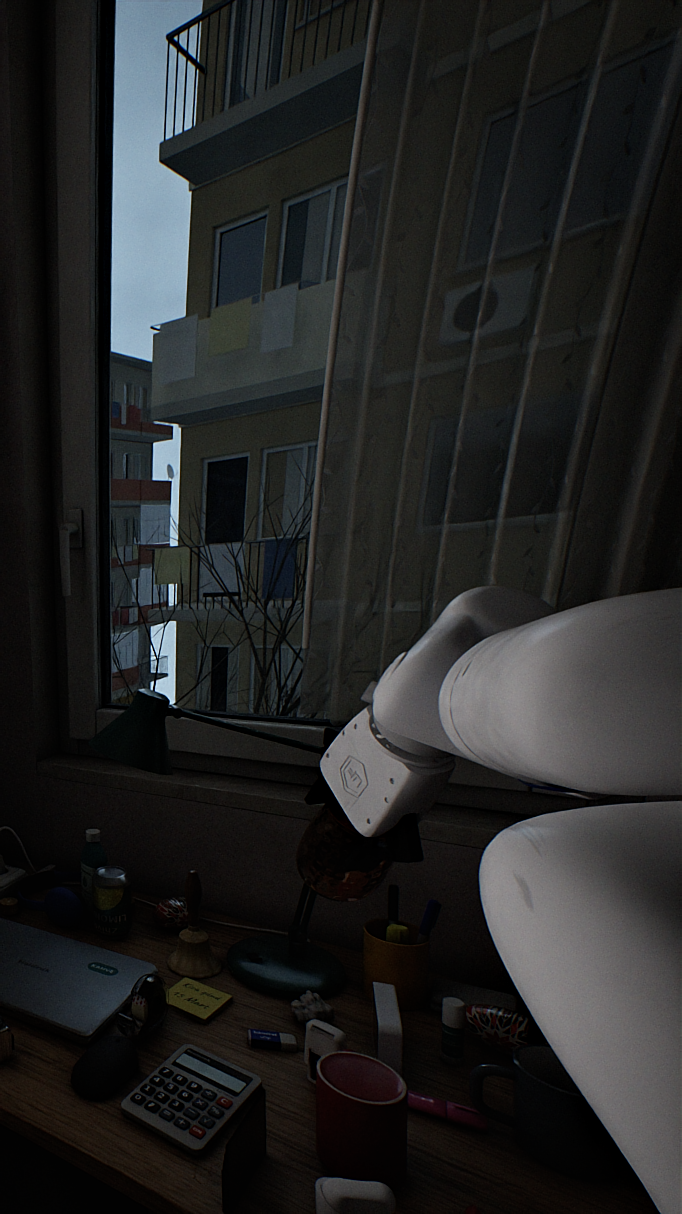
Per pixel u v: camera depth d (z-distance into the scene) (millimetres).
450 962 1217
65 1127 929
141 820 1493
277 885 1353
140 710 1090
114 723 1107
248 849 1369
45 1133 926
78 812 1585
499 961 1178
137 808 1492
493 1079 997
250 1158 847
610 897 251
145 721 1084
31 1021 1110
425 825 1188
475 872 1165
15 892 1520
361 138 953
